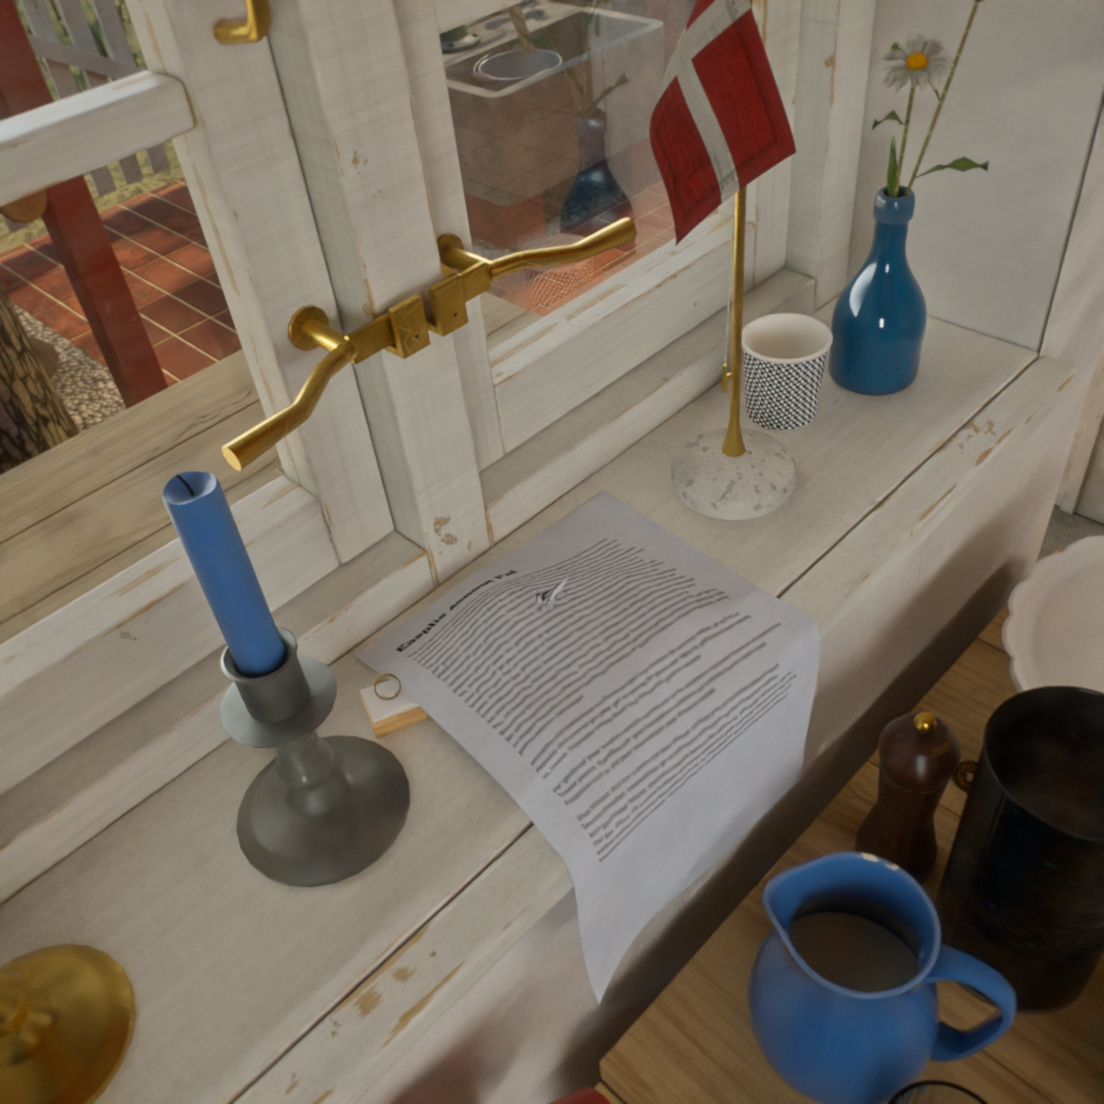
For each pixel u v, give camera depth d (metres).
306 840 0.511
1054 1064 0.637
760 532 0.663
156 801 0.554
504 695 0.557
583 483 0.715
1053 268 0.738
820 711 0.780
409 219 0.516
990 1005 0.665
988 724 0.582
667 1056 0.662
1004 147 0.717
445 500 0.626
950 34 0.702
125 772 0.540
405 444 0.582
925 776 0.640
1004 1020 0.548
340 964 0.478
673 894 0.611
